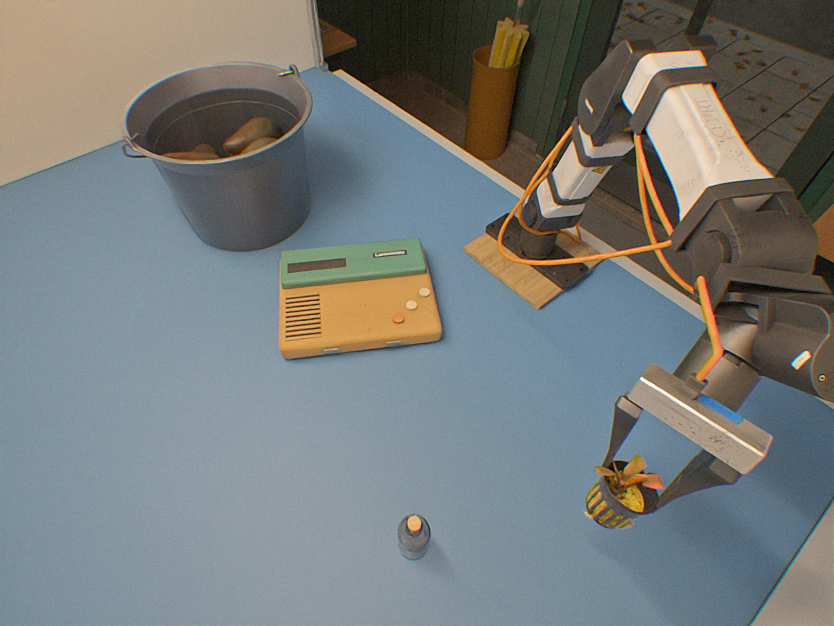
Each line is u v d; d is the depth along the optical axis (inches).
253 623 23.23
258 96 37.98
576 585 24.19
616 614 23.46
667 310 34.36
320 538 25.47
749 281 15.20
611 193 92.18
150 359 31.93
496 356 32.09
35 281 35.89
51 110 41.28
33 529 25.72
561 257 36.11
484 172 43.70
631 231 87.41
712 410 14.14
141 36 42.21
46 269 36.59
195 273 36.37
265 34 48.90
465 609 23.58
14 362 31.78
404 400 30.19
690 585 24.20
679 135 18.20
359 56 107.12
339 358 31.99
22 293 35.22
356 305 32.58
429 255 37.49
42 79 39.62
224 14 45.37
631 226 88.18
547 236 34.21
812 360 13.56
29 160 42.46
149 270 36.54
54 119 41.81
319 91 51.56
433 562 24.80
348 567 24.66
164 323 33.65
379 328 31.47
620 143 24.14
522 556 24.97
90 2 38.61
